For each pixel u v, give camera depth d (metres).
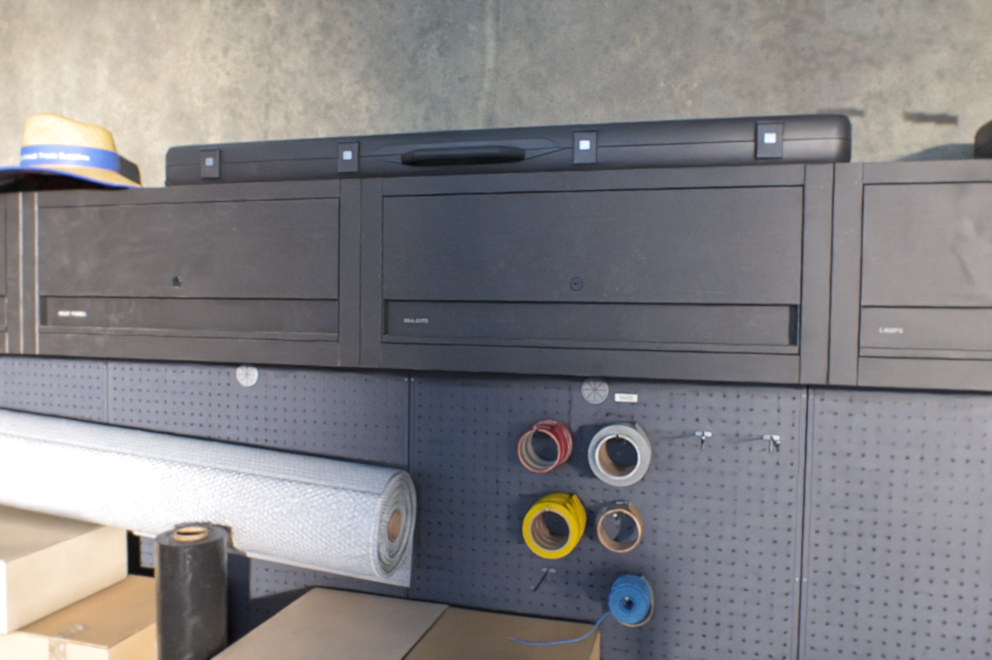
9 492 1.612
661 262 1.232
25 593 1.432
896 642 1.374
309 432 1.686
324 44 1.677
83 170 1.520
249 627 1.747
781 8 1.419
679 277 1.226
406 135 1.380
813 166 1.165
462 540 1.597
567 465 1.530
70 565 1.538
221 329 1.488
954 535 1.342
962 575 1.341
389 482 1.428
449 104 1.603
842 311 1.160
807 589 1.413
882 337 1.168
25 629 1.422
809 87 1.411
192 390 1.766
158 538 1.348
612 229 1.252
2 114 1.933
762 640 1.438
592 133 1.278
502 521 1.571
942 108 1.351
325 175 1.423
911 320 1.156
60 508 1.585
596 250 1.260
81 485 1.545
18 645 1.411
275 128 1.717
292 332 1.434
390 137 1.387
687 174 1.217
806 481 1.408
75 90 1.867
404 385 1.620
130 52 1.818
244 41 1.732
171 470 1.509
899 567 1.369
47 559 1.482
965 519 1.337
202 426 1.762
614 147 1.278
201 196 1.464
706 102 1.462
